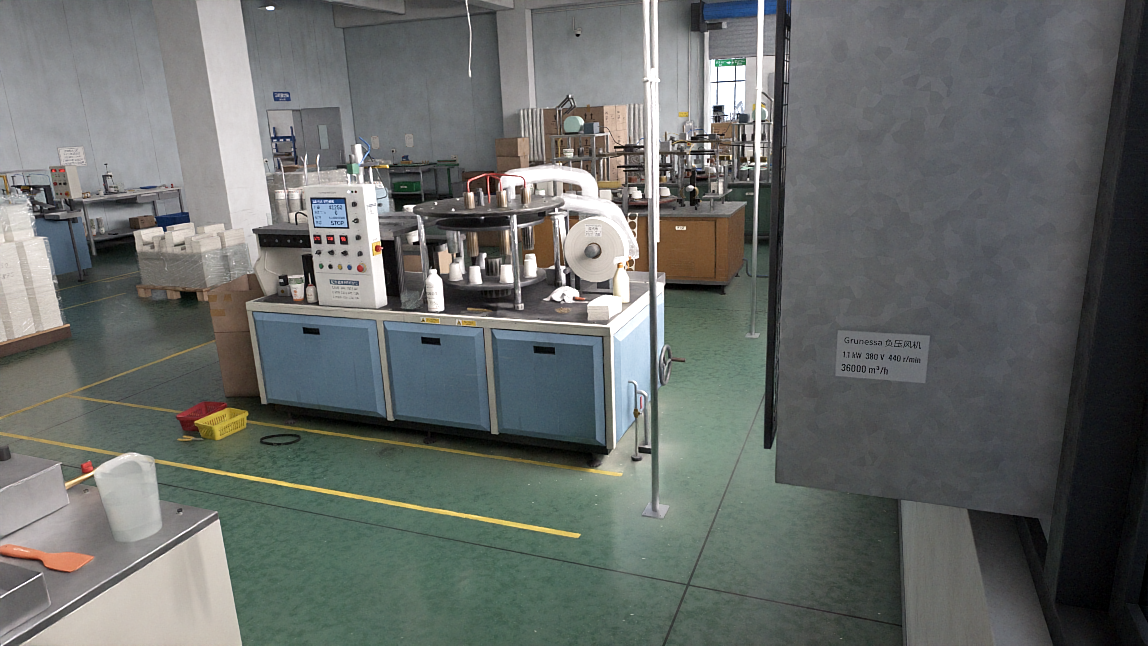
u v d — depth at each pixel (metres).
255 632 2.802
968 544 1.282
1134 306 0.885
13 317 6.523
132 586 1.496
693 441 4.242
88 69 11.956
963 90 0.956
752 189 10.009
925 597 1.953
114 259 11.121
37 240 6.673
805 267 1.085
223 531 3.512
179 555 1.595
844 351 1.094
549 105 16.121
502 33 15.773
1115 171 0.864
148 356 6.279
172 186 12.792
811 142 1.038
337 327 4.301
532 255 4.468
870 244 1.044
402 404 4.272
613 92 15.540
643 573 3.057
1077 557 0.980
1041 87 0.925
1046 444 1.028
